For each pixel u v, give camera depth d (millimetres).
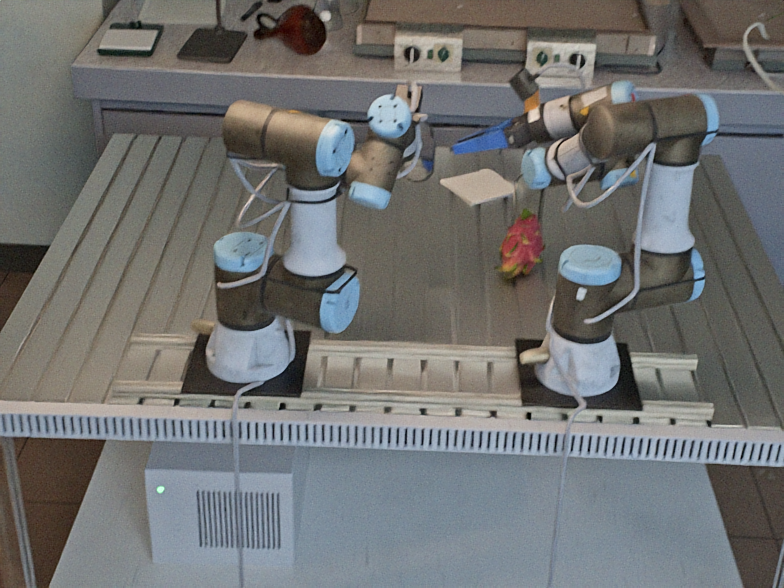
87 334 2001
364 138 2942
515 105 2856
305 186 1646
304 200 1664
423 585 2342
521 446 1834
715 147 2920
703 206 2463
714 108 1724
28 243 3717
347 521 2490
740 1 3195
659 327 2067
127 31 2994
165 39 3021
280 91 2862
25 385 1875
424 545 2436
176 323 2036
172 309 2083
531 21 2986
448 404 1846
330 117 2917
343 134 1624
